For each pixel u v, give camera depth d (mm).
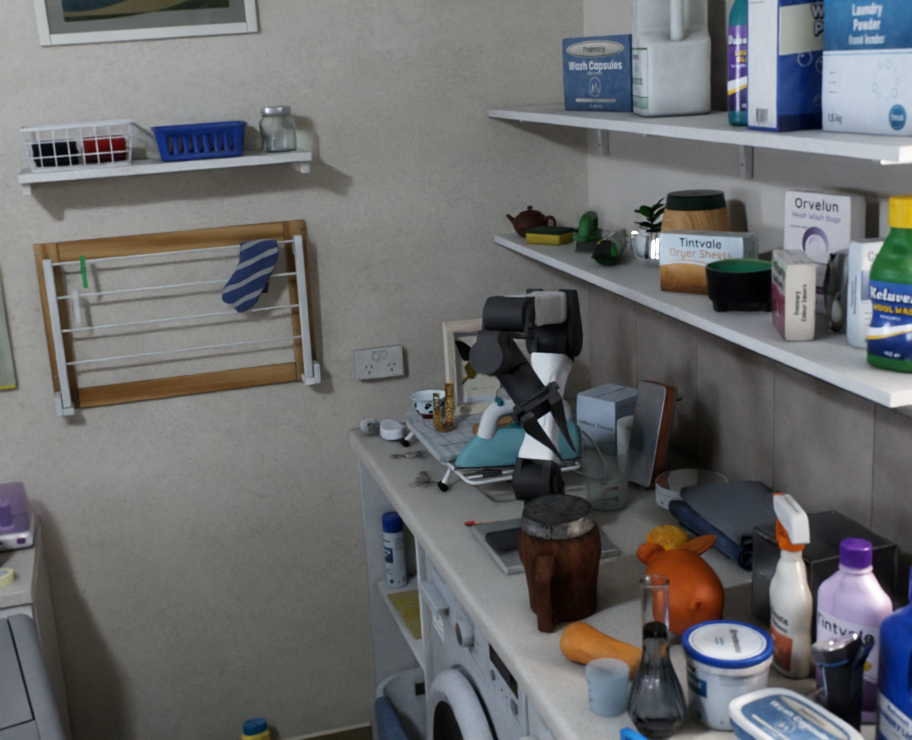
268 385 2879
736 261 2034
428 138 2850
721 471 2472
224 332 2821
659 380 2706
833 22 1637
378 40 2767
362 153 2815
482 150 2893
